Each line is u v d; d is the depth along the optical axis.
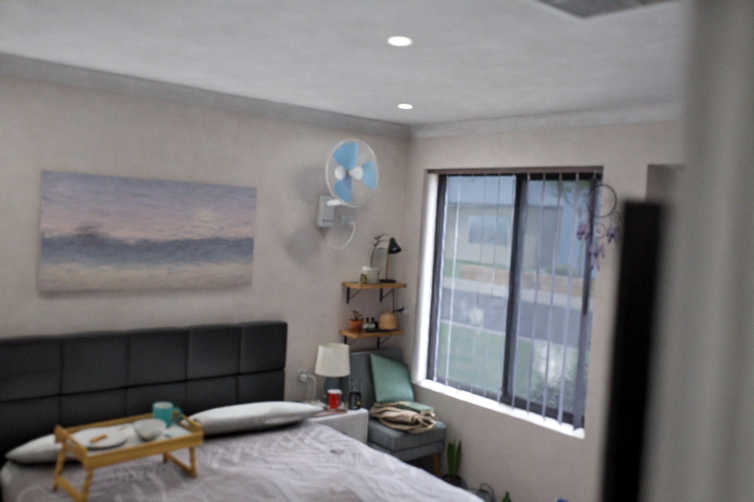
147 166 3.735
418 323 4.888
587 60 2.647
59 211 3.429
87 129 3.519
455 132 4.577
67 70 3.401
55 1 2.278
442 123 4.575
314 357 4.553
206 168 3.959
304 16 2.279
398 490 2.933
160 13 2.346
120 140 3.631
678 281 0.683
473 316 4.707
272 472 3.032
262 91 3.787
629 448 1.193
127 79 3.584
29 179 3.361
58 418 3.421
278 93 3.821
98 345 3.518
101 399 3.549
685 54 0.682
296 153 4.347
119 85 3.593
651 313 1.209
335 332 4.652
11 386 3.268
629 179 3.623
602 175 3.710
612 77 2.917
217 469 3.051
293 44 2.672
